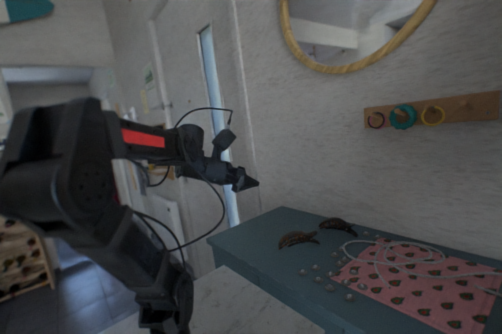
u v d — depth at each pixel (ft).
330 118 2.721
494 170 1.779
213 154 1.872
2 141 7.574
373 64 2.253
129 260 0.981
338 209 2.900
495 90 1.660
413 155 2.161
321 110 2.788
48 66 8.287
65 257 9.899
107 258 0.952
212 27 4.205
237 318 1.556
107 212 0.888
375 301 1.618
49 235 0.822
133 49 7.395
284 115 3.242
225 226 5.392
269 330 1.434
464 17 1.727
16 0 7.358
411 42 1.995
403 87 2.107
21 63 7.753
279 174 3.565
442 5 1.803
